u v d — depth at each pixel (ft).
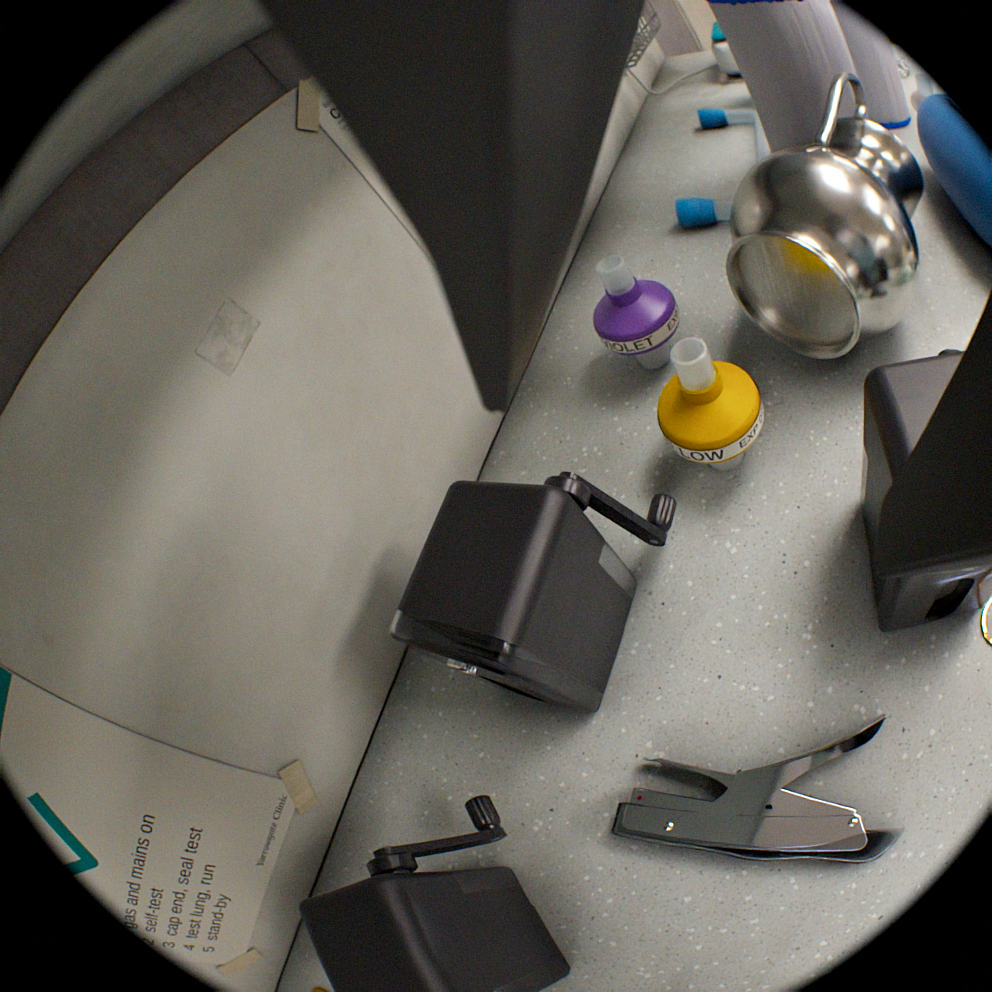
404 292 1.203
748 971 0.500
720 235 1.494
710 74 2.360
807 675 0.783
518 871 0.829
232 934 0.753
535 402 1.497
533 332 0.196
